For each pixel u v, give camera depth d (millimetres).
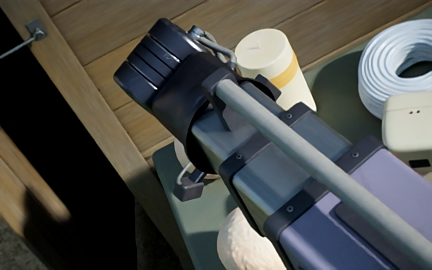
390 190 542
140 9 1480
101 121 1594
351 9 1619
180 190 853
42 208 1727
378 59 1223
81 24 1463
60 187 1848
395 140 1027
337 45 1665
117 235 2084
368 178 555
